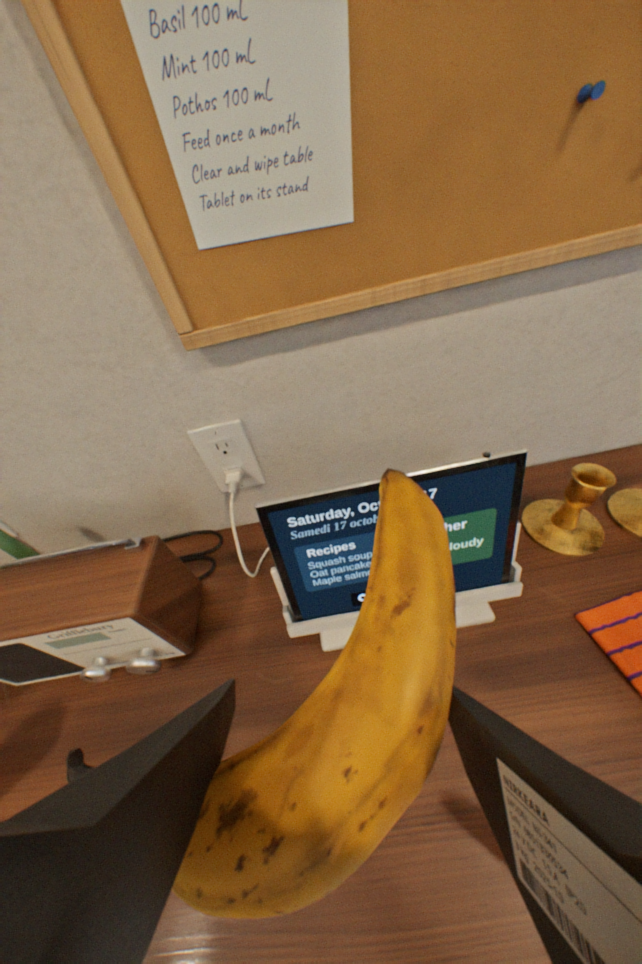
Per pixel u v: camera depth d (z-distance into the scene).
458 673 0.327
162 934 0.244
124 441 0.392
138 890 0.060
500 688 0.312
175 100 0.202
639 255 0.308
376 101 0.212
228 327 0.296
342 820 0.072
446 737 0.294
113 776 0.063
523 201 0.258
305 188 0.238
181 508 0.488
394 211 0.254
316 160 0.228
